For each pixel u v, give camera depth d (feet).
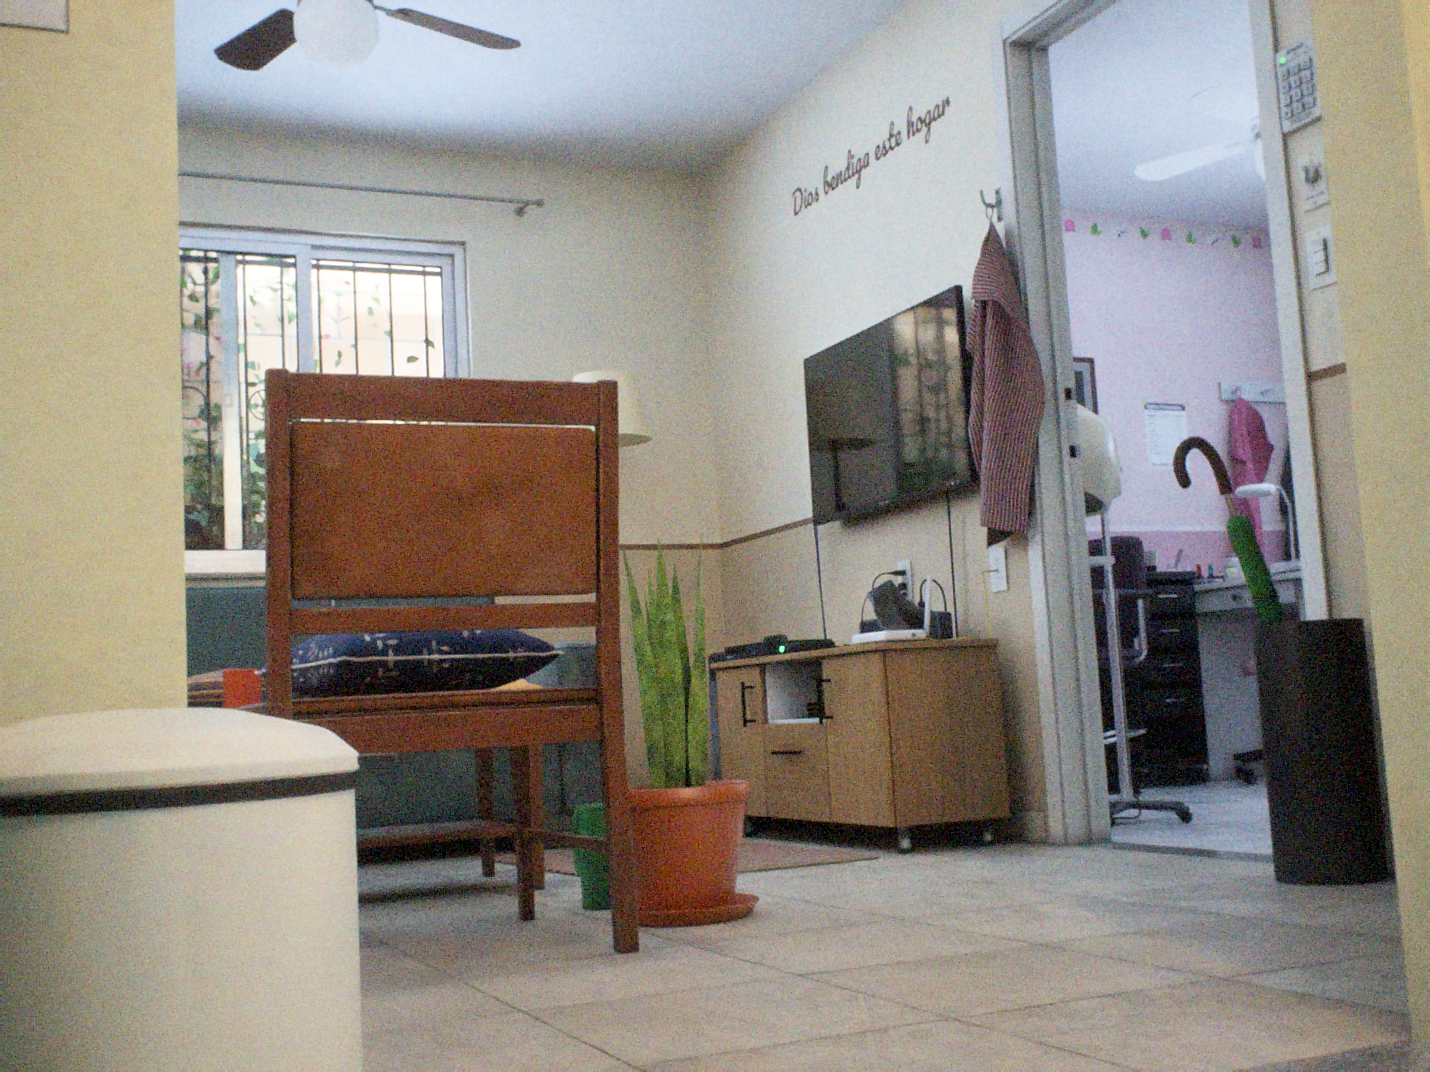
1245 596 19.865
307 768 2.864
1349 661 9.725
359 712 8.219
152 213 3.691
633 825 9.492
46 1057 2.594
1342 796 9.614
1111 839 13.325
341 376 8.065
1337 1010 5.951
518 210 18.746
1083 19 13.327
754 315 18.369
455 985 7.643
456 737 8.271
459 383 8.311
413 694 8.336
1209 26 16.188
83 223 3.627
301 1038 2.798
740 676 15.482
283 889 2.798
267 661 7.924
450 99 17.000
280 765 2.809
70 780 2.635
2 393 3.515
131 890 2.644
